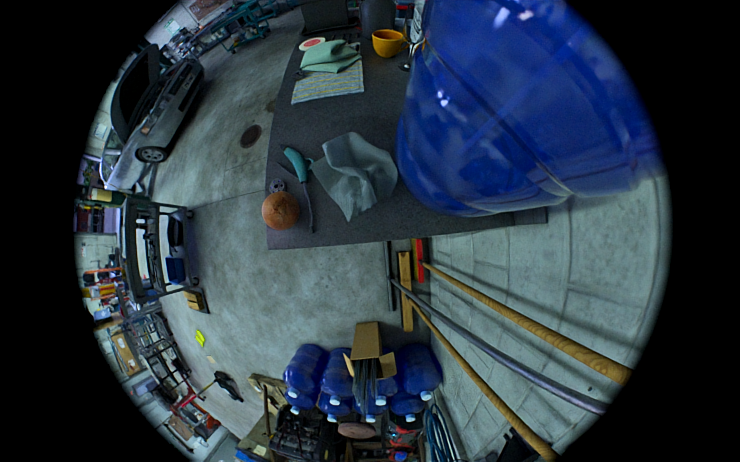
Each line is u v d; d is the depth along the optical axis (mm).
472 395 417
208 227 1169
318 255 1162
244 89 1229
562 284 189
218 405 1035
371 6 198
